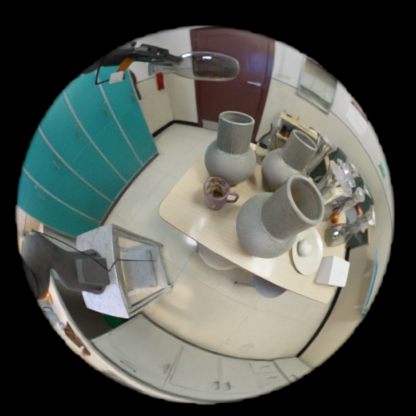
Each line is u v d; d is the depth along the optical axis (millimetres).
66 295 301
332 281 209
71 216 676
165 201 430
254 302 867
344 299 416
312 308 704
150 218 1204
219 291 933
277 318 758
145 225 1178
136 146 1107
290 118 762
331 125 472
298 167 271
